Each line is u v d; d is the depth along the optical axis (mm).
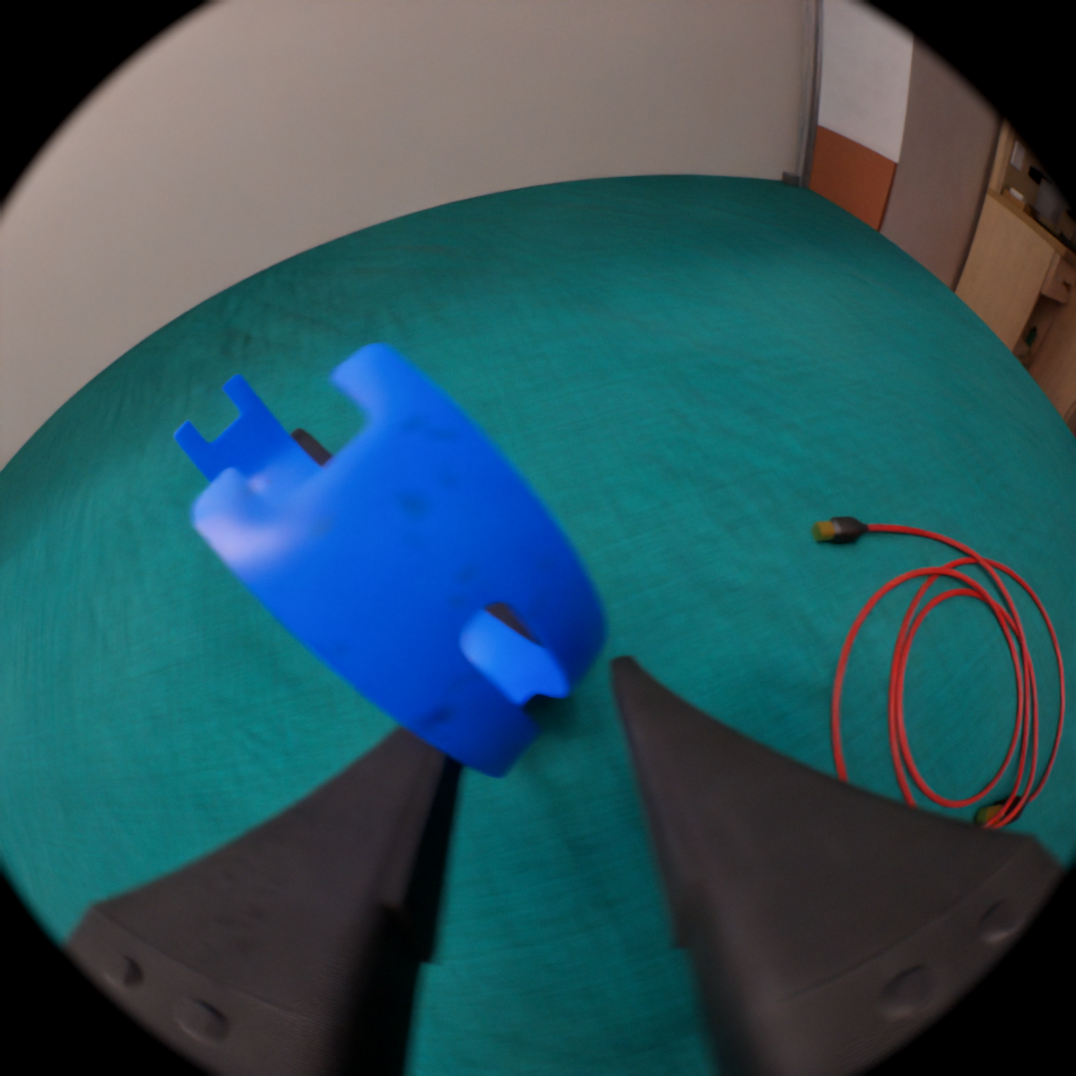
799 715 143
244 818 135
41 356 274
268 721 156
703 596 170
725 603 167
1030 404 215
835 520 170
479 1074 77
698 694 152
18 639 180
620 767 142
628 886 121
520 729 77
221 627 178
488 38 235
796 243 320
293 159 288
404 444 58
